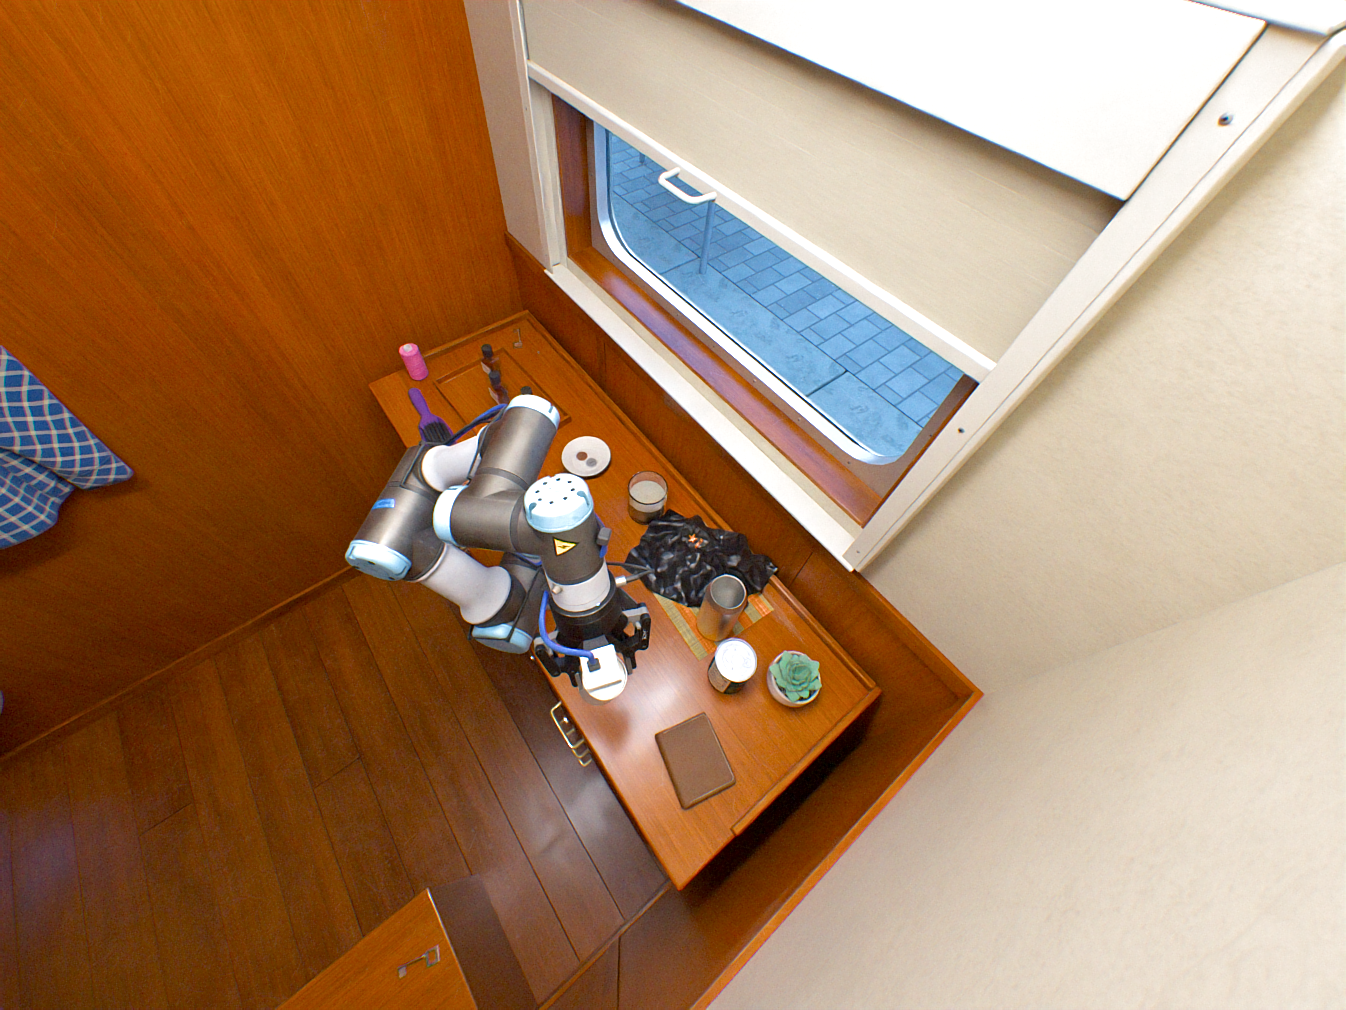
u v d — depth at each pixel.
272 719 1.619
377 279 1.215
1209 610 0.451
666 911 1.139
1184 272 0.361
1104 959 0.248
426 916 1.026
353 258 1.151
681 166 0.664
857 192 0.500
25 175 0.786
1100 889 0.285
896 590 0.777
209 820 1.471
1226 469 0.395
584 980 1.181
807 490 0.836
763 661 0.957
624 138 0.728
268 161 0.949
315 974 1.301
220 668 1.699
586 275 1.098
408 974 0.979
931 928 0.370
